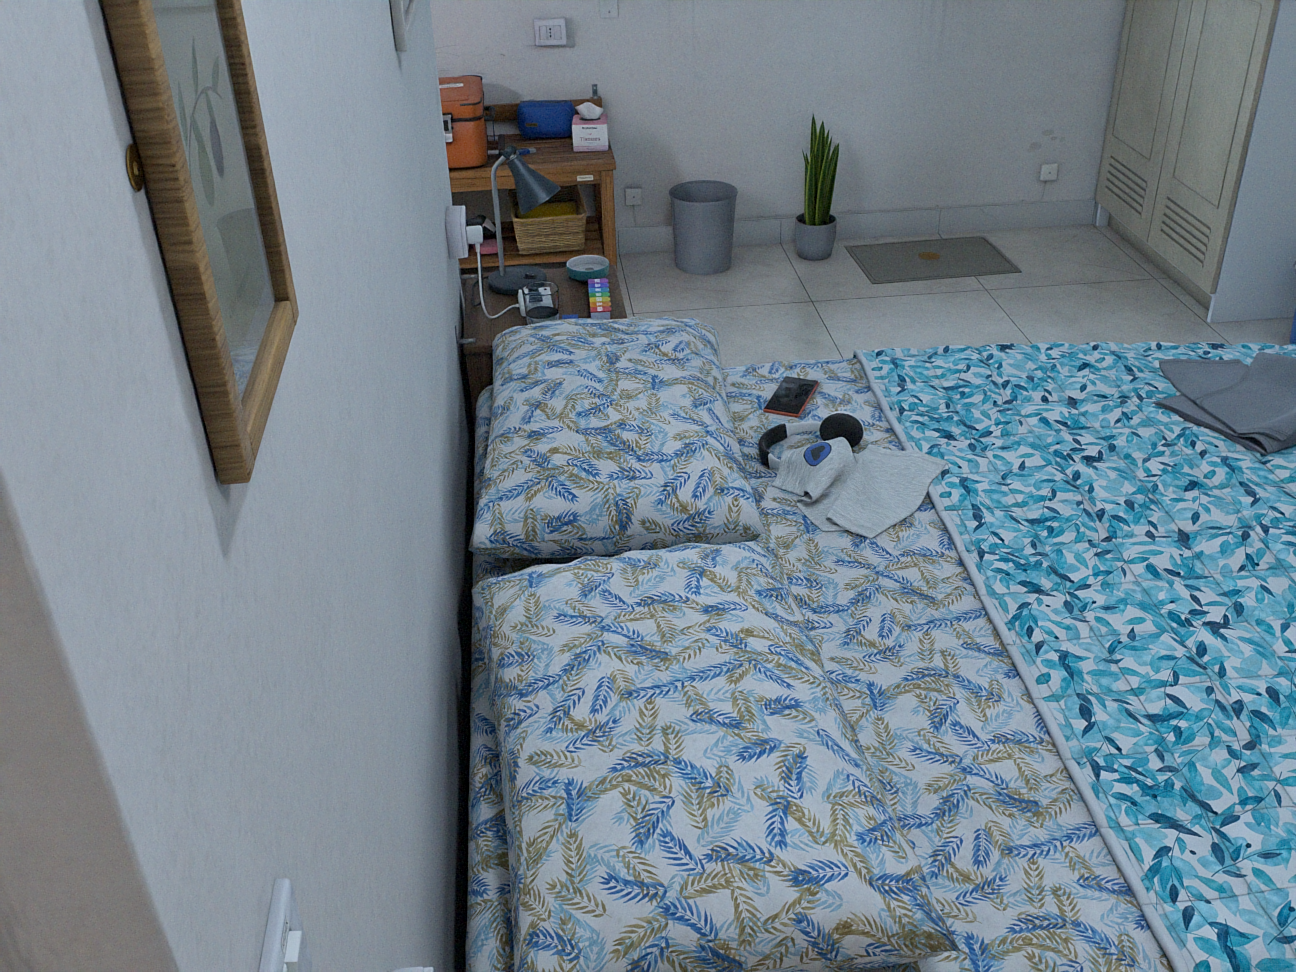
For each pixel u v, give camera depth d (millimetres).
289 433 853
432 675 1647
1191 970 1371
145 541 534
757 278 4373
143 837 501
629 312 4156
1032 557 2030
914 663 1831
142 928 513
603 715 1493
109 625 483
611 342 2355
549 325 2466
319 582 918
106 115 525
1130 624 1883
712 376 2300
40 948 513
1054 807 1586
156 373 567
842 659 1838
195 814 573
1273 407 2397
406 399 1599
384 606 1248
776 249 4598
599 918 1285
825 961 1311
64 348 459
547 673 1578
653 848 1334
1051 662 1805
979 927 1435
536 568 1807
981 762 1657
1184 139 4005
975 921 1443
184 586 585
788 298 4222
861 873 1321
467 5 4099
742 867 1320
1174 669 1791
